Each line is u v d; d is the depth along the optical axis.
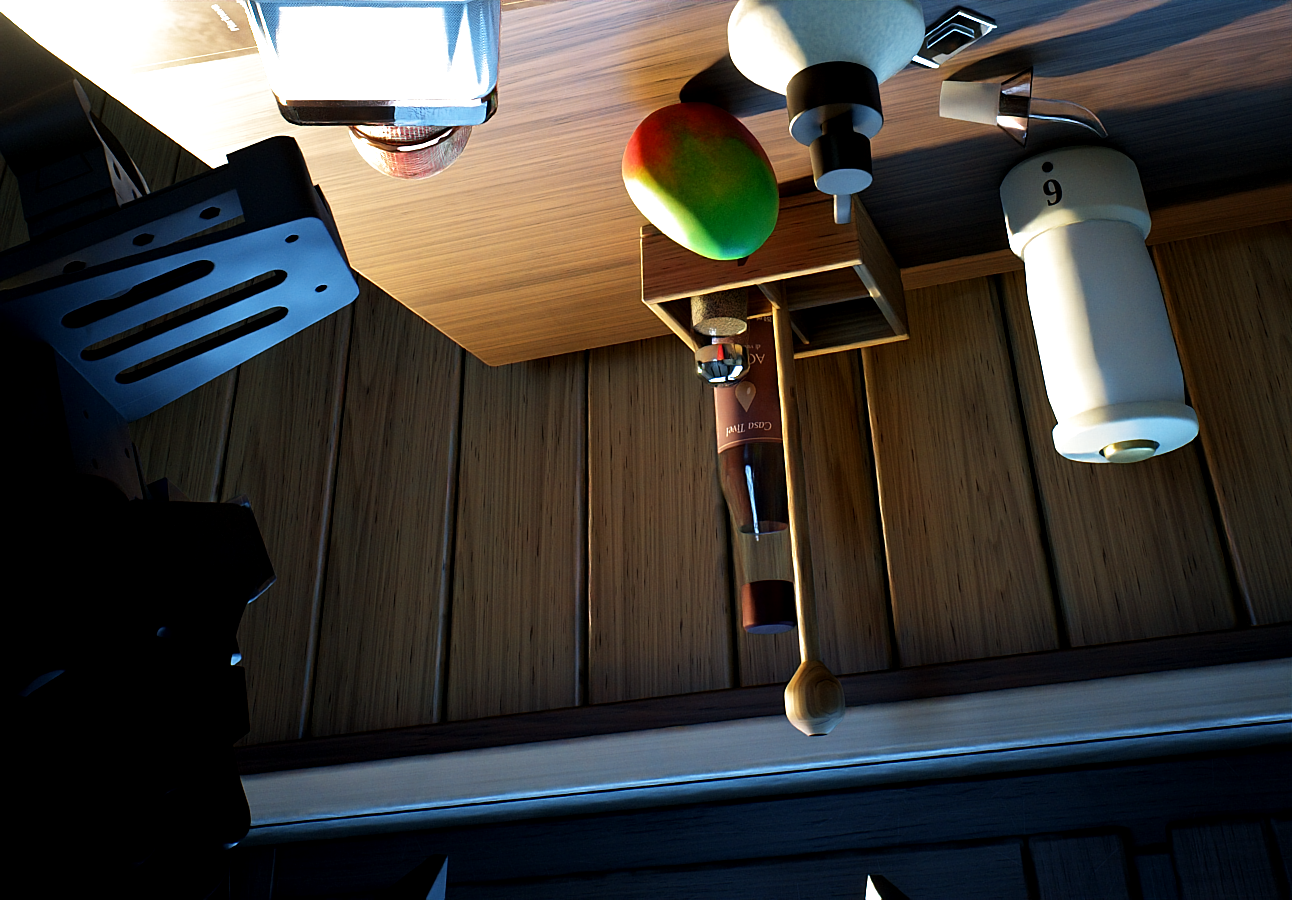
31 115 0.306
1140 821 0.882
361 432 1.093
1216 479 0.871
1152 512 0.873
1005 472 0.915
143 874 0.222
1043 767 0.909
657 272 0.822
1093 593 0.859
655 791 0.897
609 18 0.660
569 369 1.063
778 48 0.451
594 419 1.033
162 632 0.254
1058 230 0.771
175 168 1.323
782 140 0.767
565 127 0.742
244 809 0.241
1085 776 0.905
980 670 0.837
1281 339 0.904
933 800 0.926
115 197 0.303
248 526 0.285
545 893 0.953
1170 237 0.902
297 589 1.038
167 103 0.700
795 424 0.810
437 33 0.492
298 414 1.122
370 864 1.022
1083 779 0.904
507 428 1.053
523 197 0.806
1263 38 0.708
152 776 0.231
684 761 0.850
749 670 0.901
